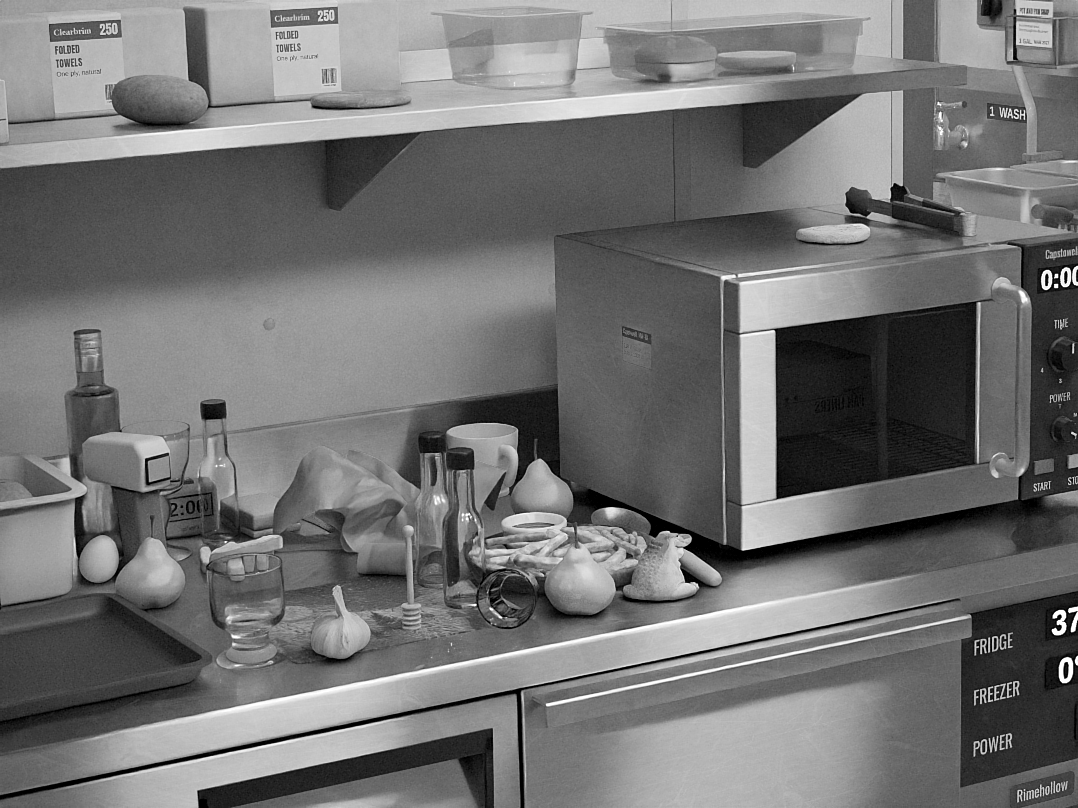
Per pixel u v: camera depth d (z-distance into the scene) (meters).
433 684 2.501
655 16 3.332
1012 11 5.588
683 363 2.872
